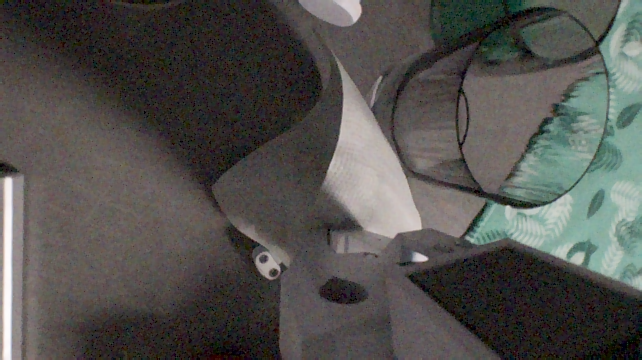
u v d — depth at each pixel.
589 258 0.289
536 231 0.265
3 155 0.154
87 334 0.177
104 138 0.165
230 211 0.177
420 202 0.228
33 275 0.165
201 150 0.180
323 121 0.193
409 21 0.205
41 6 0.150
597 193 0.280
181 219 0.182
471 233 0.245
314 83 0.193
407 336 0.058
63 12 0.153
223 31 0.174
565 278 0.053
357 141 0.143
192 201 0.183
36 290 0.166
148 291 0.183
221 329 0.199
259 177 0.164
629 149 0.283
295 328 0.075
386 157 0.157
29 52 0.151
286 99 0.190
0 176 0.145
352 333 0.064
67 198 0.164
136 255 0.178
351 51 0.197
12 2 0.147
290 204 0.166
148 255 0.180
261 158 0.164
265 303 0.205
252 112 0.185
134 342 0.185
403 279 0.059
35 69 0.153
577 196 0.273
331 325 0.065
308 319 0.072
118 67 0.163
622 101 0.272
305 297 0.080
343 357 0.064
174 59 0.169
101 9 0.157
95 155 0.165
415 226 0.170
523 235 0.261
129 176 0.171
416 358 0.056
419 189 0.226
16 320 0.160
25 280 0.164
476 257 0.064
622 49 0.263
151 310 0.185
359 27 0.196
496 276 0.056
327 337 0.064
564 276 0.053
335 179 0.146
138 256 0.178
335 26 0.192
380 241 0.139
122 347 0.183
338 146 0.138
